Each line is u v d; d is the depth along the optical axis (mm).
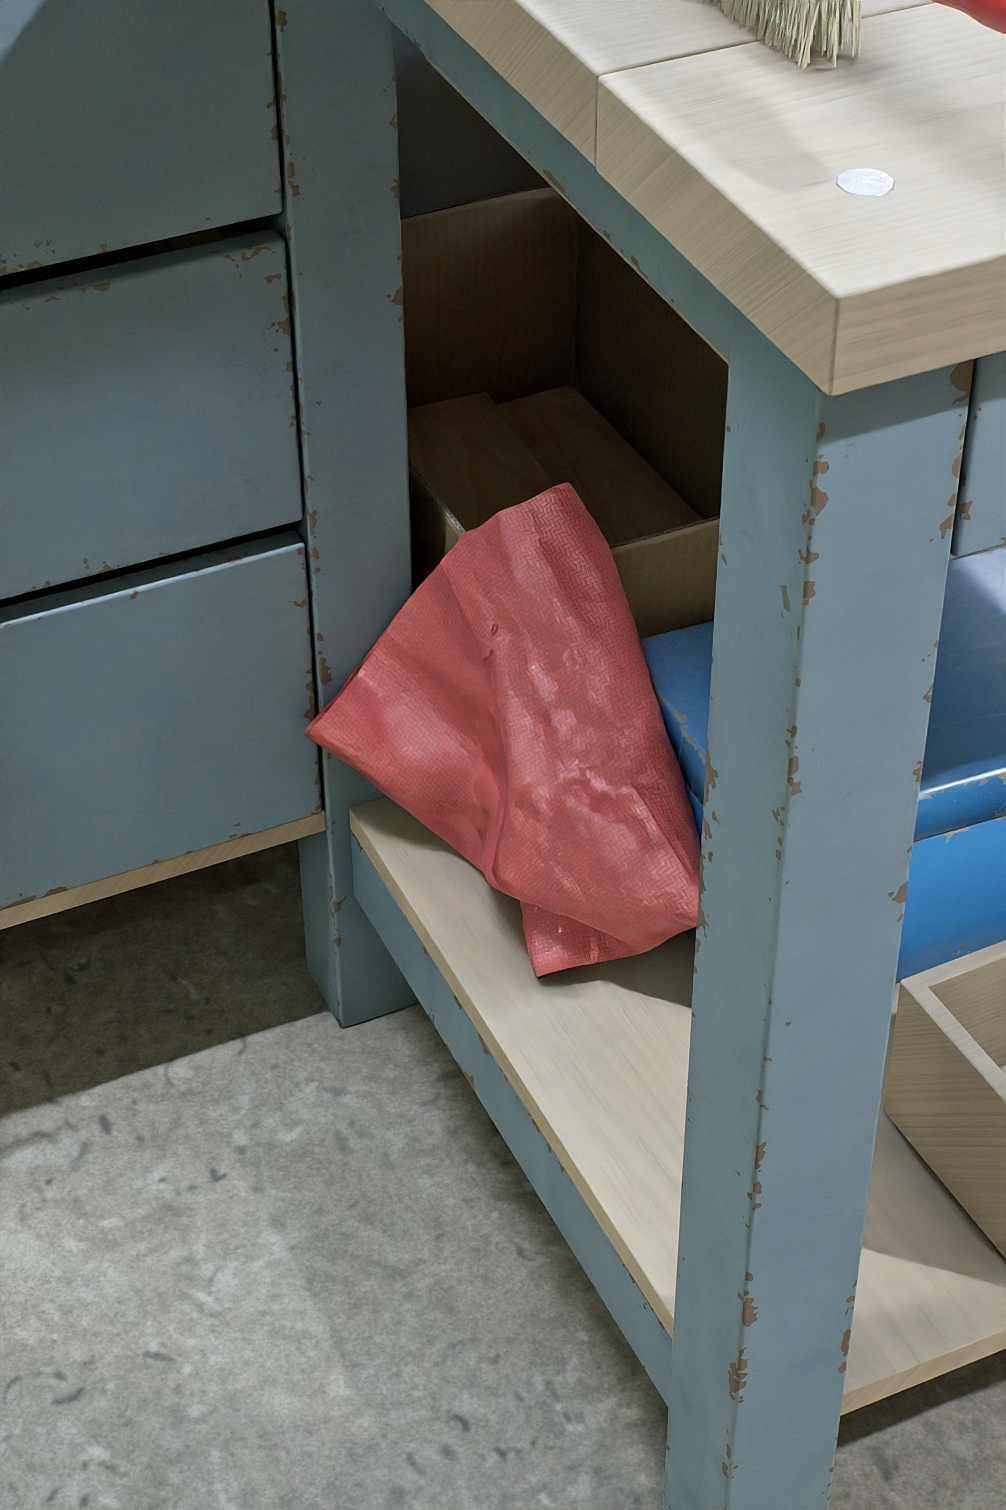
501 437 1882
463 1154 1740
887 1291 1405
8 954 1885
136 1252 1680
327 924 1778
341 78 1387
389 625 1623
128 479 1481
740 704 1058
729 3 1012
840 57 992
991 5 872
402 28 1235
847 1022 1149
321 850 1737
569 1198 1501
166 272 1413
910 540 987
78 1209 1707
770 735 1040
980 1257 1422
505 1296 1651
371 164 1425
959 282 880
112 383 1439
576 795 1522
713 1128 1217
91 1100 1779
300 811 1688
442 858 1666
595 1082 1520
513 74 1056
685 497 1904
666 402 1889
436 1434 1574
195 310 1434
